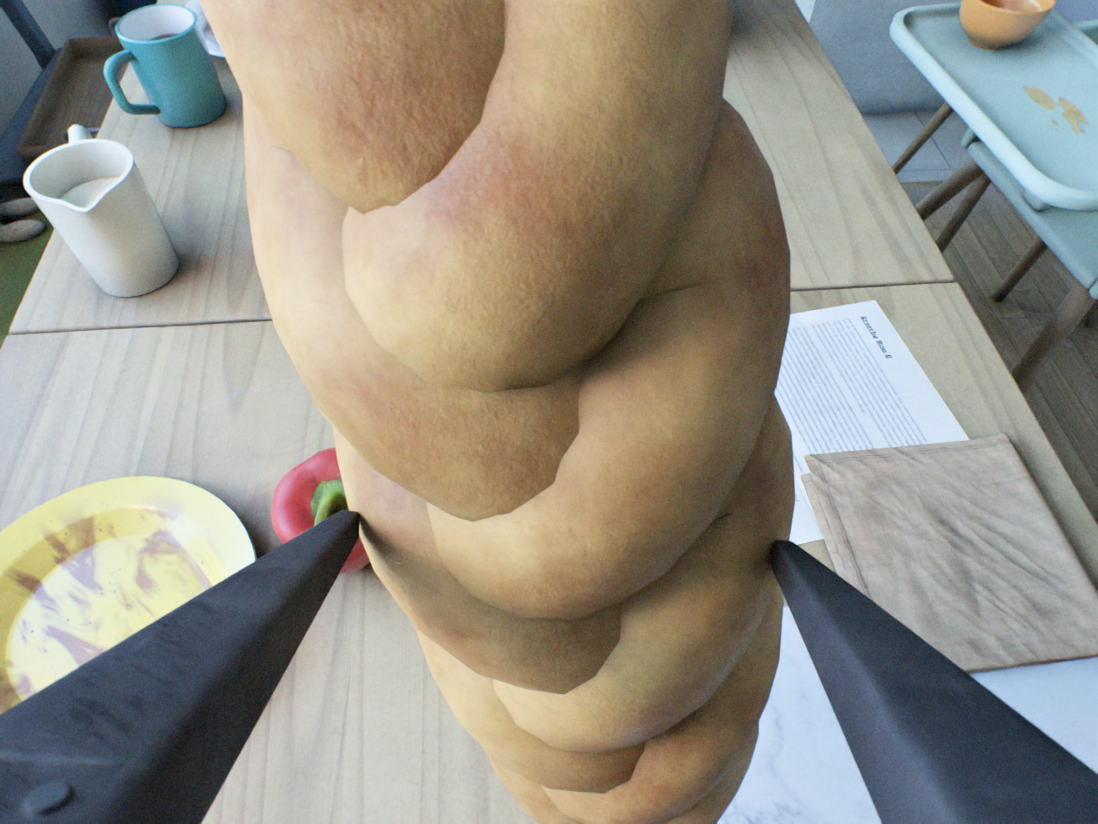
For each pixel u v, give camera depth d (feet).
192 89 2.551
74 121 4.286
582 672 0.565
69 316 2.114
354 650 1.569
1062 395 5.109
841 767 1.444
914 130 6.919
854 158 2.598
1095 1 4.933
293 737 1.467
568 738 0.624
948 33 3.276
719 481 0.465
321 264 0.410
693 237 0.405
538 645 0.544
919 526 1.741
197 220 2.362
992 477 1.820
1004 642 1.578
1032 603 1.630
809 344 2.086
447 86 0.317
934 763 0.327
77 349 2.043
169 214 2.377
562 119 0.319
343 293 0.408
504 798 1.409
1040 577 1.667
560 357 0.397
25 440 1.867
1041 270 5.835
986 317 5.531
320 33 0.309
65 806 0.276
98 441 1.868
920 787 0.324
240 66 0.338
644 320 0.425
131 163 1.957
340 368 0.419
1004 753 0.336
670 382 0.426
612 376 0.428
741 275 0.429
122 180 1.918
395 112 0.321
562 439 0.433
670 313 0.422
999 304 5.611
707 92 0.351
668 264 0.410
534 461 0.433
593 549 0.457
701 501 0.460
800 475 1.834
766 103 2.790
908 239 2.353
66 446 1.858
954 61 3.139
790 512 0.588
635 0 0.317
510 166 0.327
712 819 0.850
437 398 0.411
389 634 1.590
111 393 1.957
